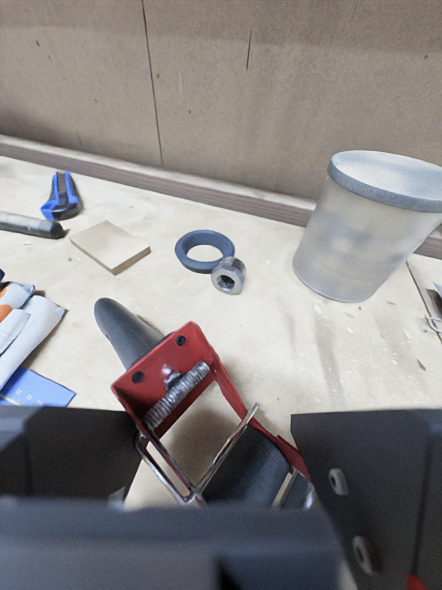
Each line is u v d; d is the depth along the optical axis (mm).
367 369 181
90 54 307
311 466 93
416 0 190
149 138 360
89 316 201
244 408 125
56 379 162
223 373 119
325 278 220
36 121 415
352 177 160
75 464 57
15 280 226
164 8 249
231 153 330
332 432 75
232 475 109
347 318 216
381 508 52
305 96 257
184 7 243
